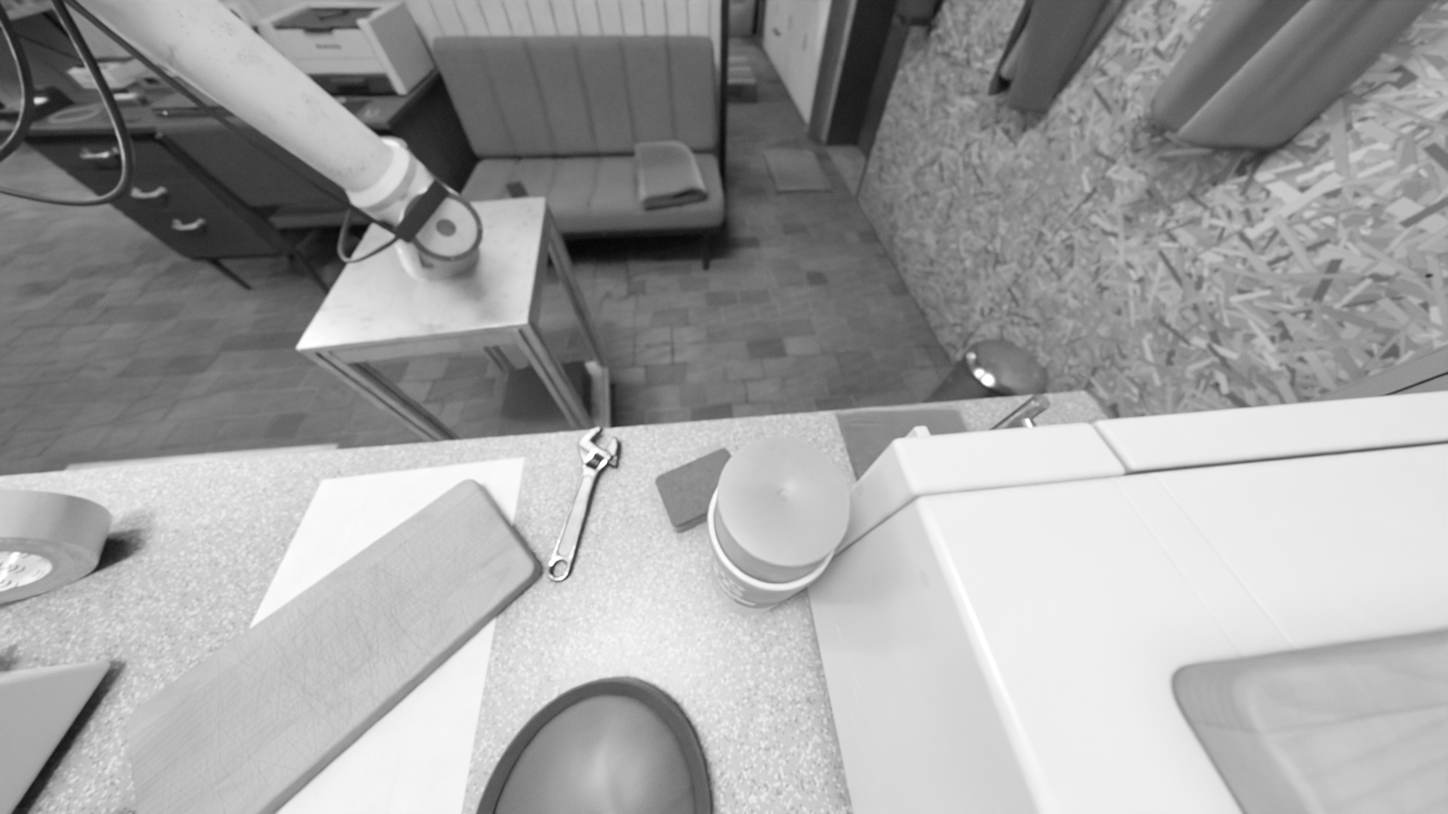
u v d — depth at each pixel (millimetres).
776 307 1916
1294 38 616
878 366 1706
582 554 403
